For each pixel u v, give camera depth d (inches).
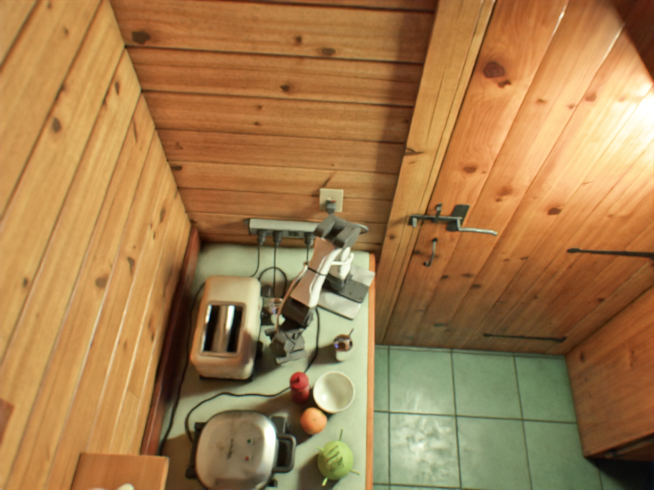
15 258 31.44
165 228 59.42
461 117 49.68
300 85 48.32
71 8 36.14
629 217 62.25
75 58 37.29
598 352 90.75
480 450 93.79
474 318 90.00
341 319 68.08
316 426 58.43
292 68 46.67
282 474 58.18
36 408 34.77
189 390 62.67
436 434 94.99
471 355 103.03
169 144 56.30
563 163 54.58
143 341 54.50
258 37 44.04
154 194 55.16
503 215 63.19
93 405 43.48
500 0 39.22
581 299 81.66
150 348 56.82
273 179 60.66
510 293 81.10
